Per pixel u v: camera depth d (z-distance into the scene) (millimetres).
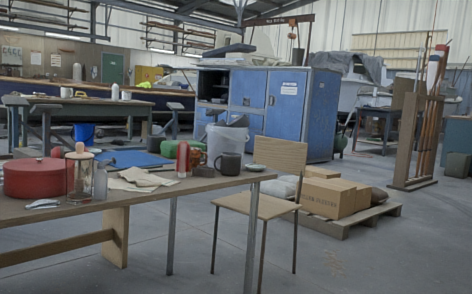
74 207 1129
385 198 3733
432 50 14549
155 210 3431
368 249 2919
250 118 6596
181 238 2853
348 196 3223
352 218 3223
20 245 2567
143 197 1285
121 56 16689
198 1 17272
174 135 5442
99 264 2382
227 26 9934
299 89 5867
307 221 3257
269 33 19916
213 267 2344
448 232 3436
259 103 6436
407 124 4758
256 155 2525
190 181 1517
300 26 18582
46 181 1182
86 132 5062
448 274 2598
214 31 20115
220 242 2830
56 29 13811
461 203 4461
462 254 2959
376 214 3407
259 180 1697
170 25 17773
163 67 18222
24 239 2663
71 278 2197
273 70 6228
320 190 3212
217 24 9693
